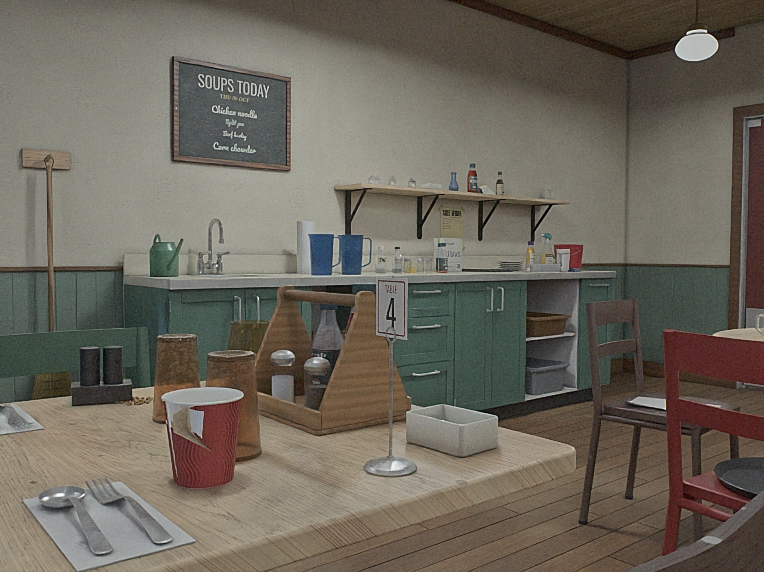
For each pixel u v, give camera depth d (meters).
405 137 4.355
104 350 1.167
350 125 4.085
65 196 3.110
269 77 3.709
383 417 1.036
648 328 5.809
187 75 3.431
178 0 3.399
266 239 3.766
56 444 0.908
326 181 3.996
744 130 5.149
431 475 0.794
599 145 5.663
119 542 0.595
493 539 2.443
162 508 0.683
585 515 2.575
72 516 0.653
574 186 5.472
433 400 3.809
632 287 5.916
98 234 3.208
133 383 3.192
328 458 0.859
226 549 0.591
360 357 1.005
